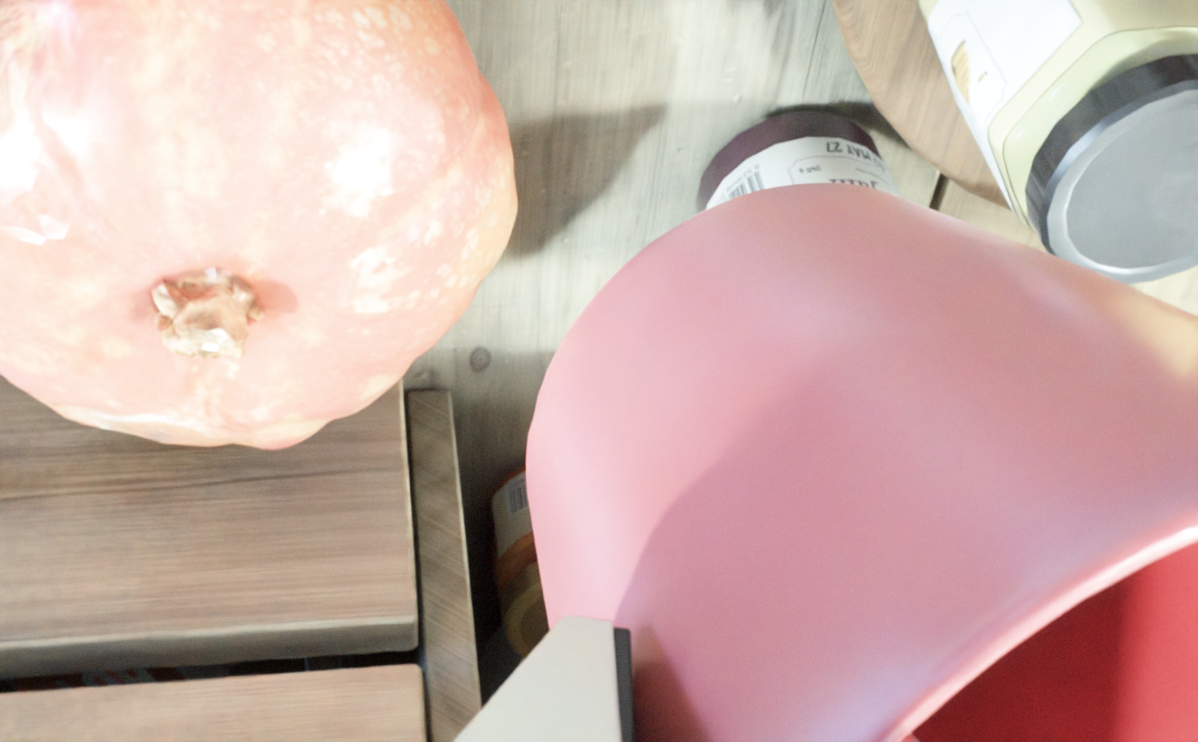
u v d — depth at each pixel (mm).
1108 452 122
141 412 432
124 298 394
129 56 354
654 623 146
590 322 193
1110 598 209
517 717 125
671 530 150
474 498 635
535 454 198
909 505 127
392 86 378
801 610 127
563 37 472
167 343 394
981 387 136
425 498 541
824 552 130
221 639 469
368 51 373
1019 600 114
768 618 130
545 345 573
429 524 533
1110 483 119
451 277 422
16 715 439
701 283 179
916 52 444
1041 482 122
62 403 436
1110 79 352
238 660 479
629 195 524
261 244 388
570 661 136
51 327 399
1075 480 120
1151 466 119
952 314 150
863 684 117
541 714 126
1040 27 373
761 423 149
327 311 411
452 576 518
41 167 366
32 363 416
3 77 360
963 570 118
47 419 519
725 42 482
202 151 366
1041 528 117
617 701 131
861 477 133
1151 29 356
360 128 376
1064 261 170
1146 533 114
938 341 146
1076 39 361
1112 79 352
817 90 502
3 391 526
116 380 416
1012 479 123
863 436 138
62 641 459
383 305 414
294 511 502
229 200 376
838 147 488
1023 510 120
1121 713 204
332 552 491
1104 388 131
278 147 371
